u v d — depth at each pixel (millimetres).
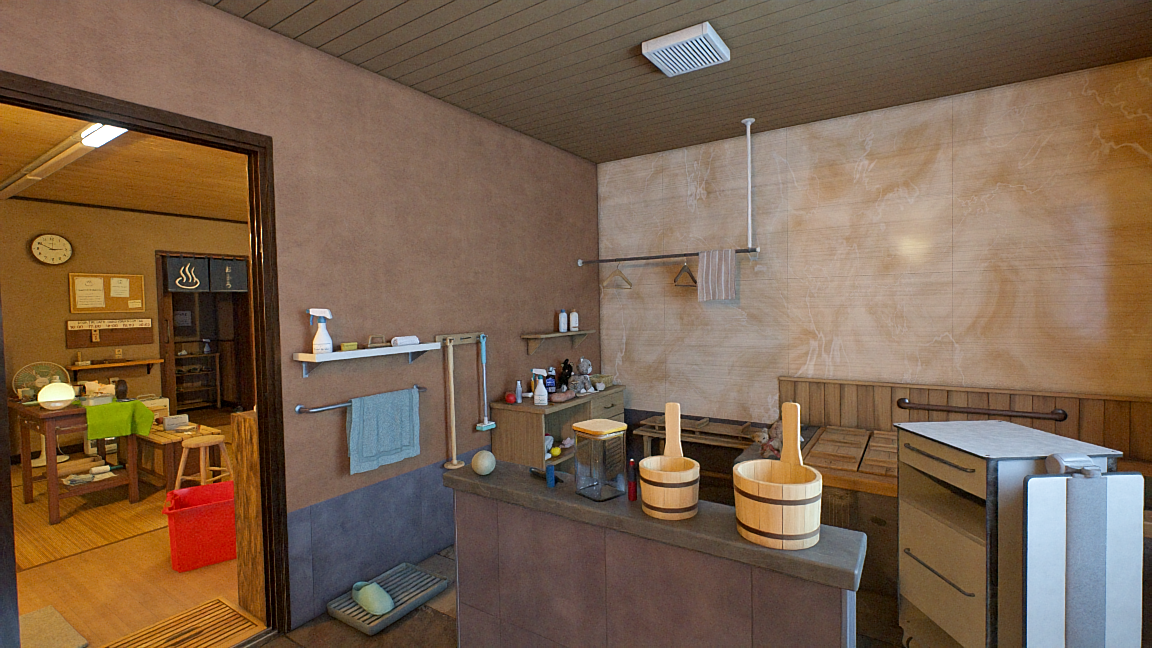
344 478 2413
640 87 2780
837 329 3349
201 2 1932
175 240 5772
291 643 2120
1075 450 1608
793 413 986
